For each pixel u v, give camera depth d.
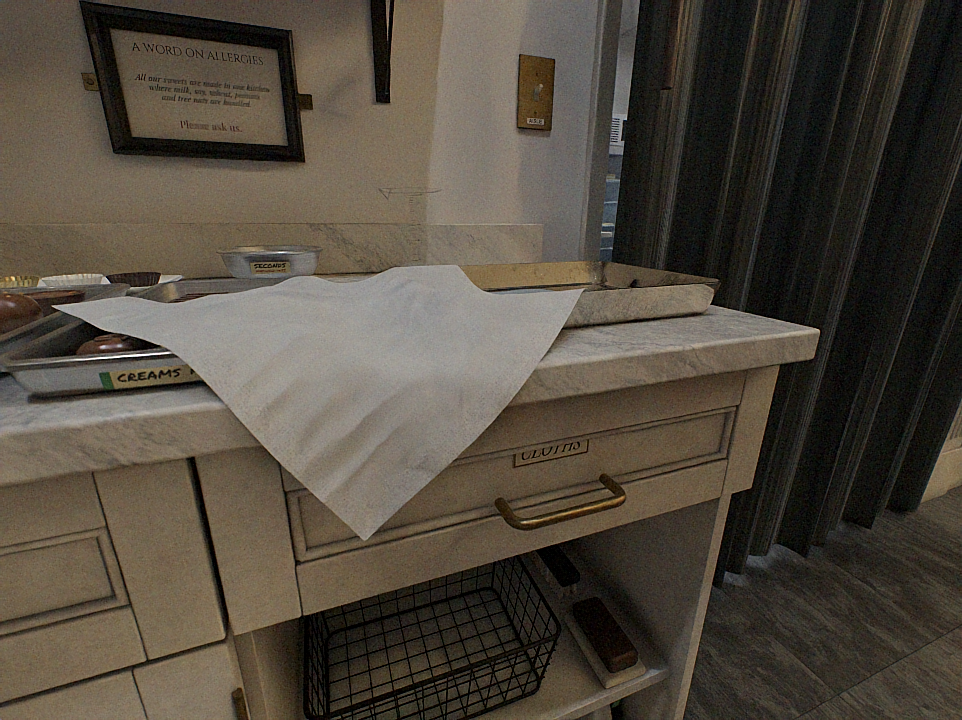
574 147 0.829
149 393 0.240
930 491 1.600
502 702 0.550
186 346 0.239
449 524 0.343
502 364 0.287
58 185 0.584
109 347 0.256
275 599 0.305
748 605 1.174
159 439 0.224
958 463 1.645
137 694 0.290
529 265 0.571
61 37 0.546
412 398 0.262
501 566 0.698
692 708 0.927
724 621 1.127
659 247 0.802
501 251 0.813
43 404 0.226
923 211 1.043
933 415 1.418
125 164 0.603
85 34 0.552
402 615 0.674
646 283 0.527
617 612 0.682
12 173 0.565
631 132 0.732
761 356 0.373
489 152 0.775
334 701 0.551
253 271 0.530
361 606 0.650
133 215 0.622
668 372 0.339
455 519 0.344
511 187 0.807
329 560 0.312
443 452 0.265
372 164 0.713
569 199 0.856
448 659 0.604
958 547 1.388
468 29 0.706
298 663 0.601
